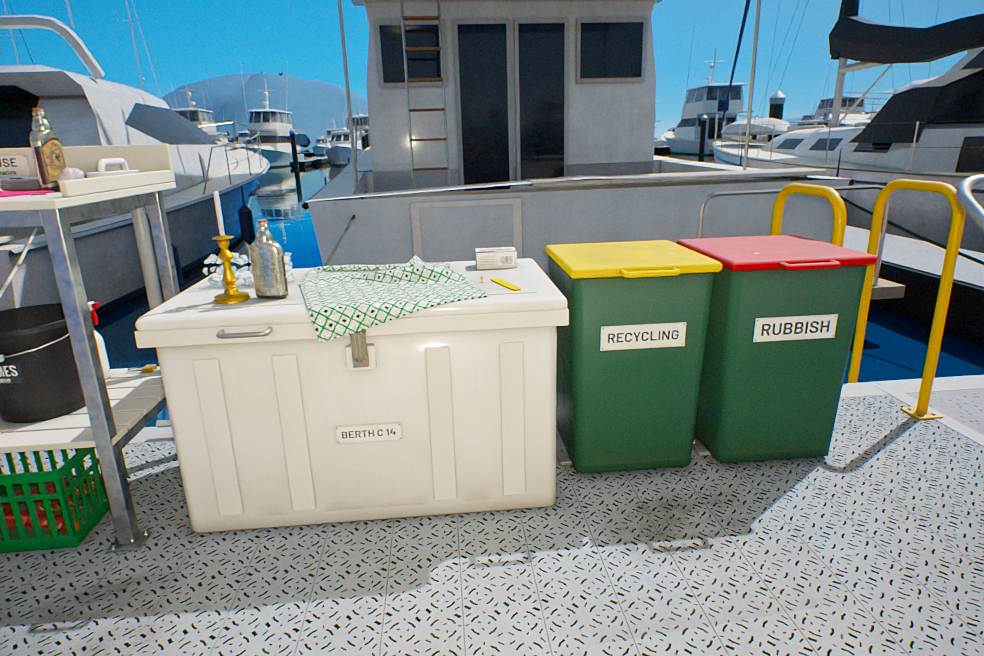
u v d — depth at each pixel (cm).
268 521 162.5
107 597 139.6
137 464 198.6
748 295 168.9
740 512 164.0
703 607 131.4
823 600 132.4
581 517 163.9
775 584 137.5
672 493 173.6
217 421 152.8
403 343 151.7
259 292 154.6
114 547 156.0
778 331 172.9
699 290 167.2
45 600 139.3
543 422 161.2
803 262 166.1
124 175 156.5
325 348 150.3
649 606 132.2
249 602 136.8
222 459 155.8
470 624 128.7
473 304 148.6
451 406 157.1
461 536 157.5
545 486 166.8
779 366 176.8
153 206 181.8
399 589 139.4
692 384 176.2
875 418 214.9
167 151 182.8
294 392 152.3
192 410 151.9
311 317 145.1
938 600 131.4
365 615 132.0
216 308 149.0
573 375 174.3
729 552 148.4
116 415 163.1
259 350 149.0
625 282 164.6
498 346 154.1
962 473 179.3
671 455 183.1
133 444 212.2
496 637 125.1
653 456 182.7
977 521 157.3
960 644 120.1
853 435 203.5
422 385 155.3
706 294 167.8
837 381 180.1
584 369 171.7
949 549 147.2
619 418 177.6
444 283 164.6
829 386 180.4
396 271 167.4
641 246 191.4
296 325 145.8
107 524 167.0
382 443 158.9
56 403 161.4
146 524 166.5
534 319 150.6
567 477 183.4
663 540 153.6
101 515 169.6
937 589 134.8
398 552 152.0
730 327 172.4
